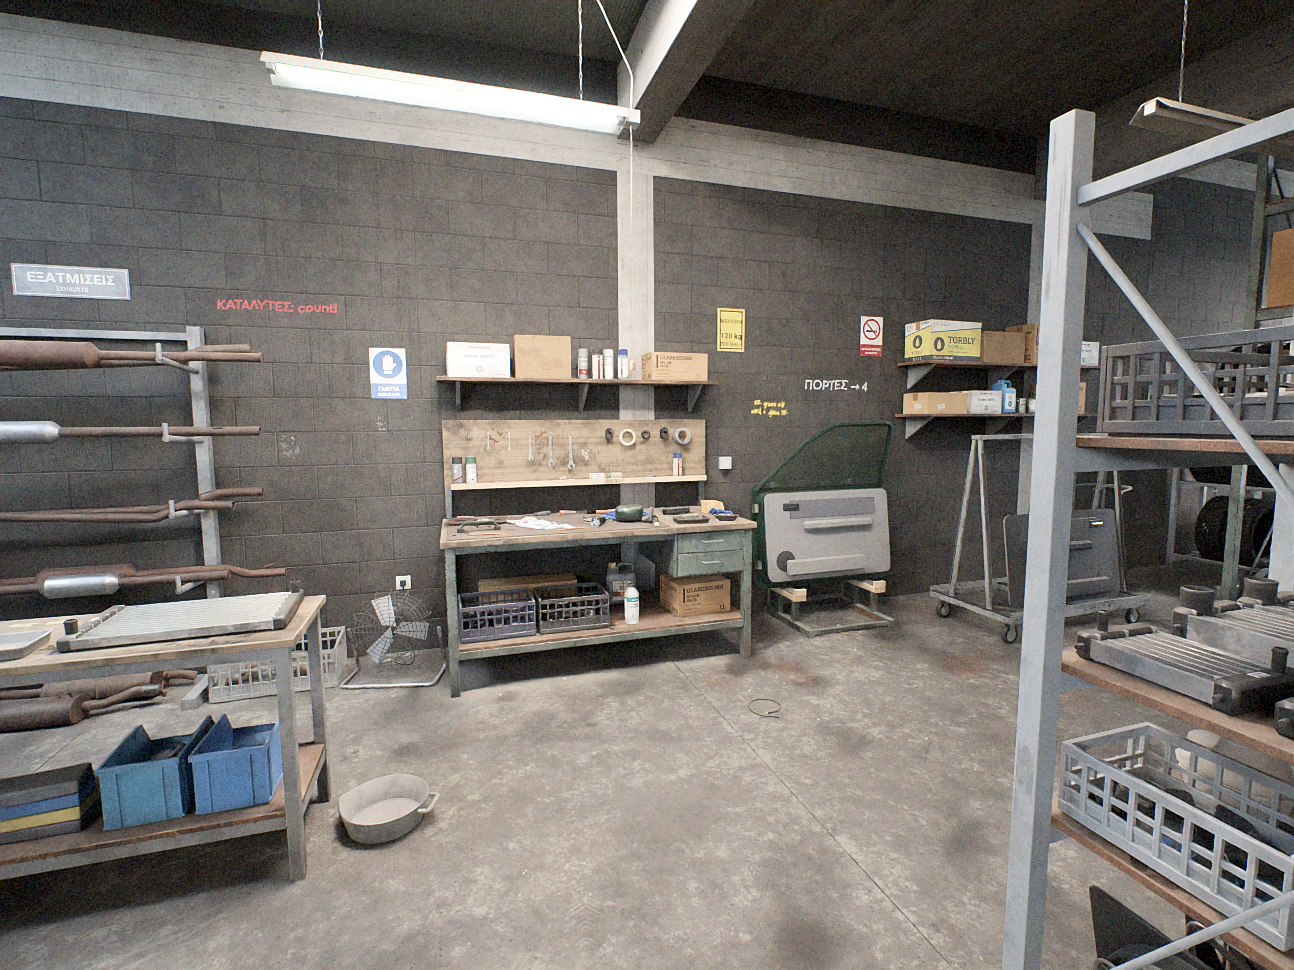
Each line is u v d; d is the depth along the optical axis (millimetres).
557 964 1622
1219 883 962
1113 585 4286
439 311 3730
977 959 1627
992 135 4895
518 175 3802
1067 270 1089
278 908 1811
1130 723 2887
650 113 3641
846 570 4384
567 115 2370
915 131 4667
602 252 4006
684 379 4013
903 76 4136
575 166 3902
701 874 1944
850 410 4714
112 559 3325
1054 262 1110
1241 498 3561
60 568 3156
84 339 3198
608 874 1946
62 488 3228
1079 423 5221
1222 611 1272
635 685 3345
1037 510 1161
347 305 3571
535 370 3720
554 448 3968
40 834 1764
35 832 1759
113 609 1988
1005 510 5303
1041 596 1160
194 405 3318
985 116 4685
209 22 3238
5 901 1833
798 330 4510
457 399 3712
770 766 2552
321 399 3574
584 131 3899
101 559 3310
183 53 3216
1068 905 1806
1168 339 954
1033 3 3404
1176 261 5685
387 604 3454
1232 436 965
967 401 4772
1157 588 5185
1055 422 1120
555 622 3420
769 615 4536
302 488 3586
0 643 1776
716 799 2331
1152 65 4000
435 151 3640
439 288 3717
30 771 2526
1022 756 1211
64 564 3260
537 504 4027
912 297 4797
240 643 1799
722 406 4376
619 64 3849
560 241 3916
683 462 4258
